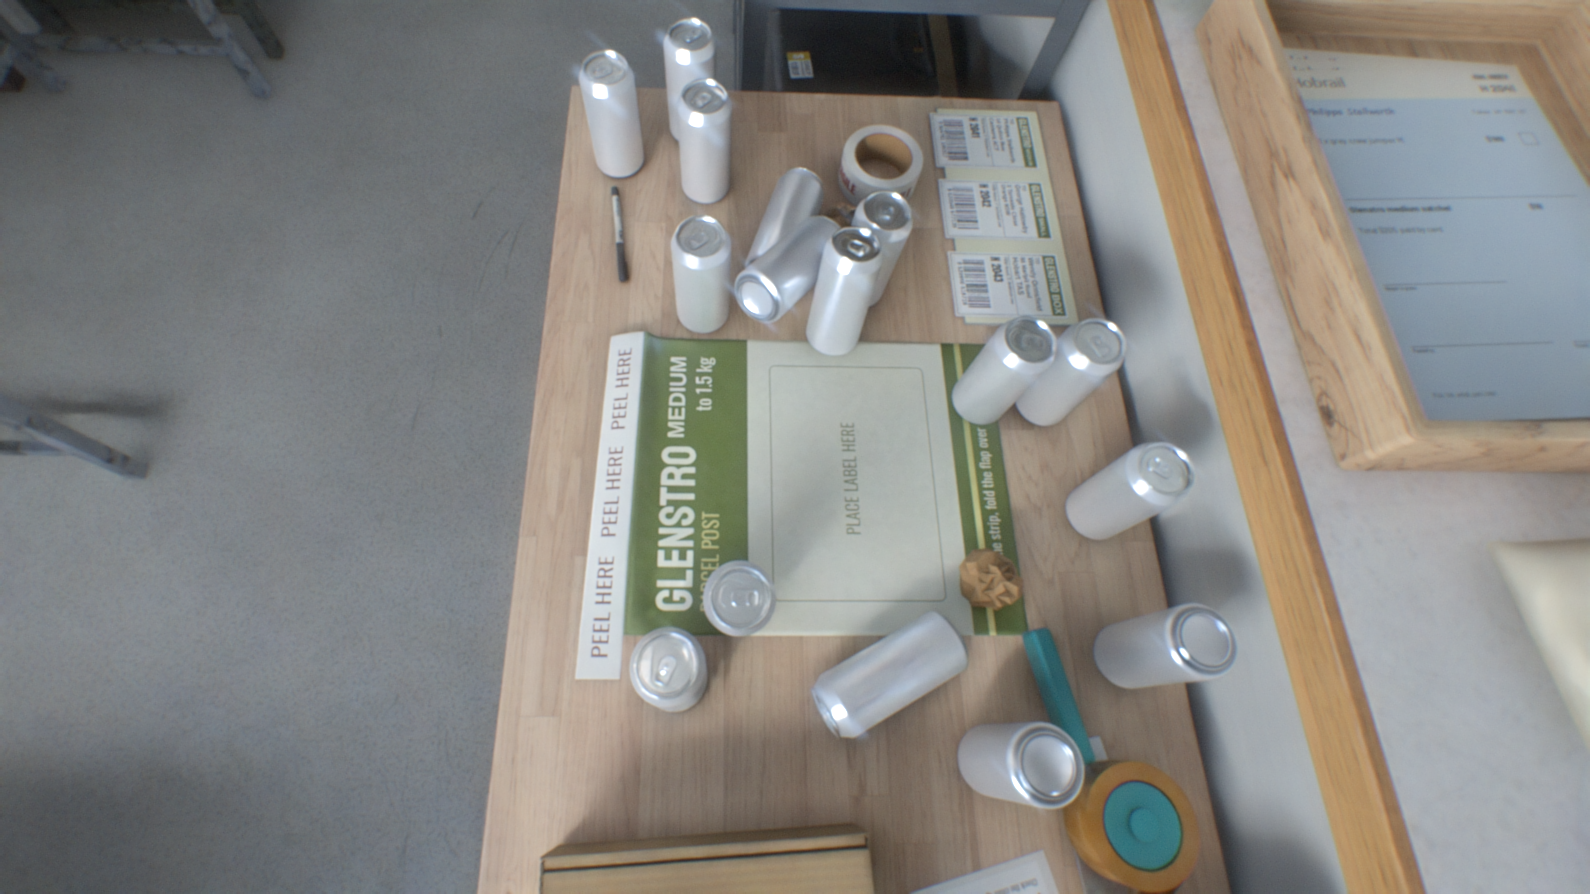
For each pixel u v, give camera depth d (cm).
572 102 106.2
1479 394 33.2
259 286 194.6
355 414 182.2
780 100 108.3
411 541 170.9
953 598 81.5
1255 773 71.5
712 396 89.4
